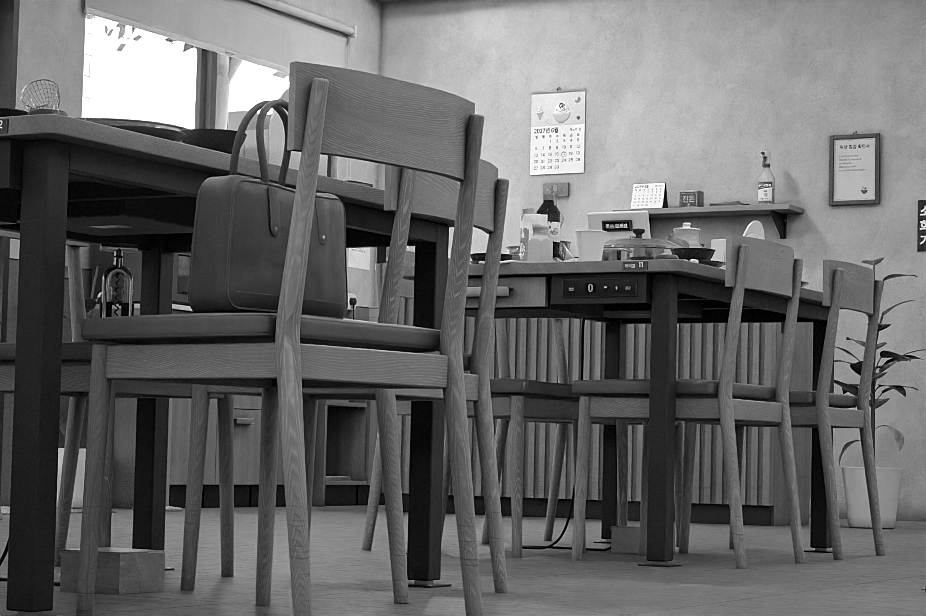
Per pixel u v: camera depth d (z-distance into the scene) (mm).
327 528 7123
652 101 10533
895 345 9858
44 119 3090
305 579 2936
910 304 9838
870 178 9962
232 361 3050
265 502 3499
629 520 8857
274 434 3504
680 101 10462
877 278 9922
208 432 9166
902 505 9788
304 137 2997
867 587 4432
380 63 11301
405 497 9374
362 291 11117
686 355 8756
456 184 3857
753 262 5215
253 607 3470
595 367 8948
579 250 5358
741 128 10299
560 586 4233
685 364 8755
